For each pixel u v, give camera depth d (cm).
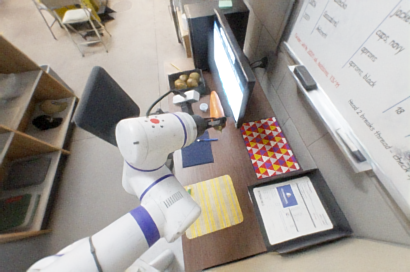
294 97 78.2
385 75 39.2
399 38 35.3
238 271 52.8
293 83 76.8
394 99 38.4
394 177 41.7
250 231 66.3
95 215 136.0
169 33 270.1
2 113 125.5
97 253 23.2
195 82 96.6
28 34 273.9
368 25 40.6
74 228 131.4
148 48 250.3
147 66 229.3
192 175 78.0
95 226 132.0
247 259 61.9
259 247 63.6
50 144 144.0
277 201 65.0
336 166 61.2
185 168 79.7
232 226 67.2
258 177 76.9
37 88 167.1
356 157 47.8
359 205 54.8
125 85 211.2
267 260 56.0
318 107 57.1
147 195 32.9
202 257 62.2
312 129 70.2
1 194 133.9
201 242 64.6
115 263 23.8
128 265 25.7
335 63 51.7
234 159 81.7
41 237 128.6
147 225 28.2
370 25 40.2
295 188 67.4
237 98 64.4
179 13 163.7
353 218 58.3
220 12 70.6
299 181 68.8
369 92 43.5
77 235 129.0
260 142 86.0
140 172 33.8
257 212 63.3
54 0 190.0
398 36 35.4
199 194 73.4
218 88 106.2
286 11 71.4
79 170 155.4
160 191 33.0
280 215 62.5
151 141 28.6
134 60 236.3
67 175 153.1
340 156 58.5
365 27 41.3
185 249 63.5
